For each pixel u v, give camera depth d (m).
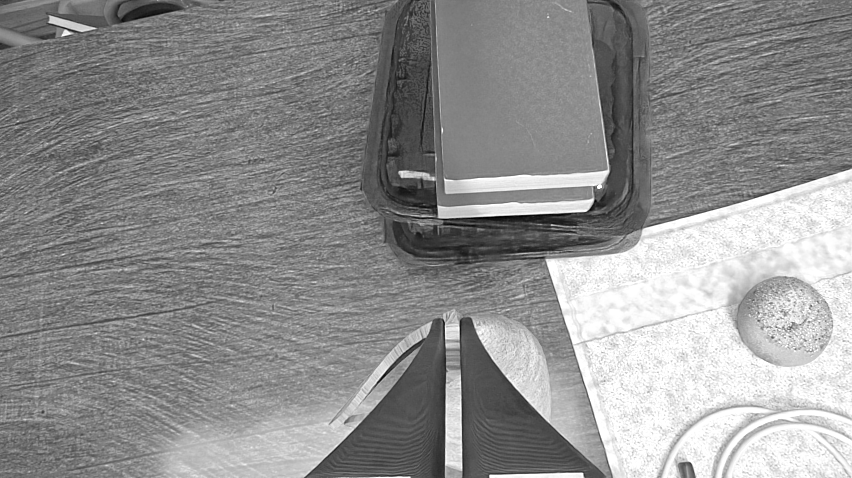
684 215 0.570
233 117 0.661
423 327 0.217
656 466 0.499
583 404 0.525
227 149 0.649
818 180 0.562
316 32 0.685
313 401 0.552
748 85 0.605
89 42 0.719
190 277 0.605
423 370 0.156
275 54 0.682
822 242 0.543
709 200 0.572
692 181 0.580
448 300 0.569
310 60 0.674
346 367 0.559
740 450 0.491
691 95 0.609
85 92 0.695
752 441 0.493
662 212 0.573
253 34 0.694
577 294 0.553
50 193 0.656
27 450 0.567
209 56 0.691
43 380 0.587
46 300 0.615
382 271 0.585
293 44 0.683
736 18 0.632
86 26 1.086
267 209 0.620
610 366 0.529
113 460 0.555
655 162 0.590
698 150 0.589
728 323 0.530
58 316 0.608
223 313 0.589
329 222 0.608
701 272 0.547
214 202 0.630
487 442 0.129
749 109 0.597
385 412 0.141
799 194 0.560
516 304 0.560
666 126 0.601
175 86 0.683
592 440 0.515
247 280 0.598
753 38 0.622
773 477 0.487
